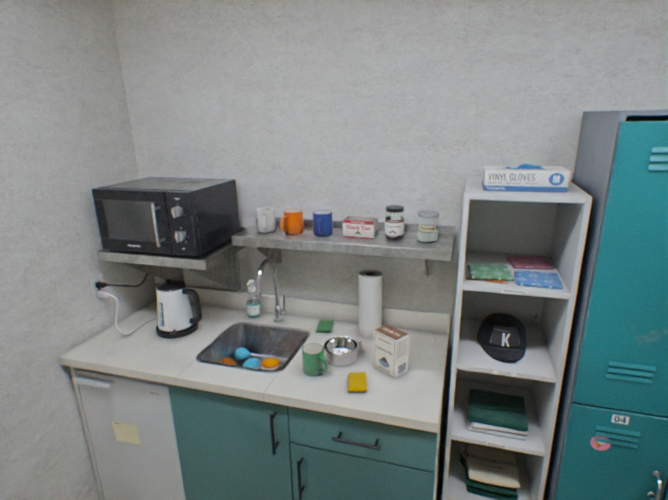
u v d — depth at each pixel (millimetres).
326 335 1927
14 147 1578
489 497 1714
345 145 1829
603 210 1222
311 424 1543
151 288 2323
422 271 1898
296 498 1673
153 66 1973
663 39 1425
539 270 1553
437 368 1664
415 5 1600
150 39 1938
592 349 1330
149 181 1943
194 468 1790
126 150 2085
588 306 1301
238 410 1623
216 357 1889
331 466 1575
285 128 1882
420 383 1573
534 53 1538
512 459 1832
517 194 1317
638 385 1323
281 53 1791
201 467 1776
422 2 1590
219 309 2207
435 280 1893
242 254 2138
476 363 1536
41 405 1757
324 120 1823
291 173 1936
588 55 1495
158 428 1810
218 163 2026
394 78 1695
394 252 1656
